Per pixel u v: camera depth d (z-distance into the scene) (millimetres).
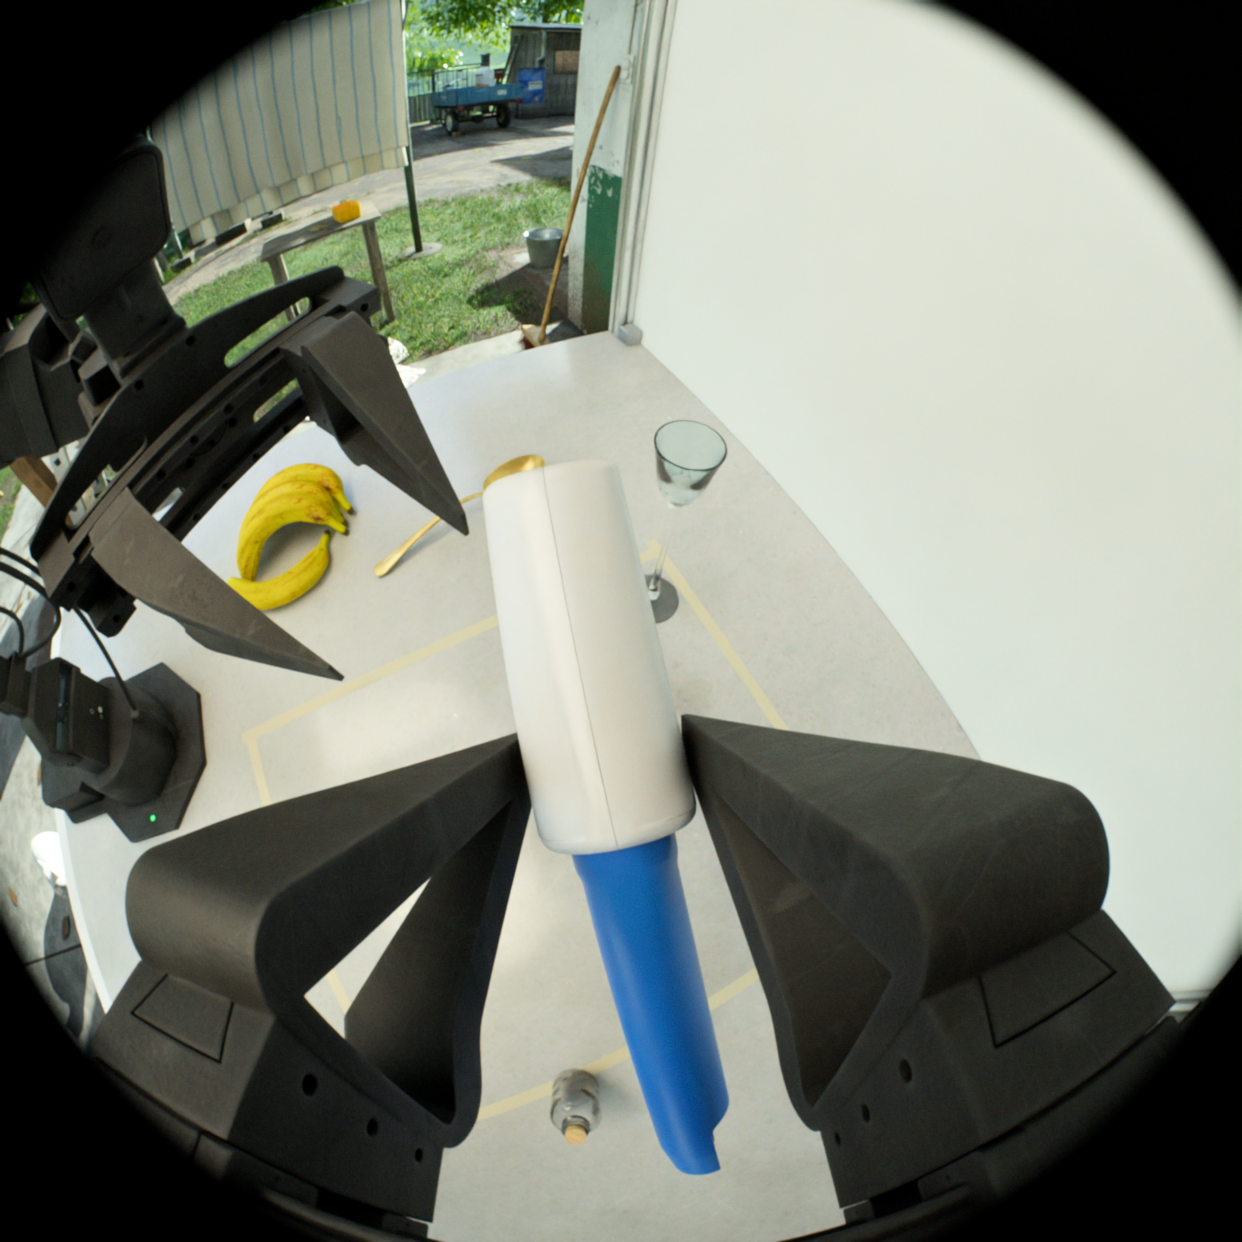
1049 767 384
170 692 405
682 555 556
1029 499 323
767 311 489
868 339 396
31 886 680
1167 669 238
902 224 291
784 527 592
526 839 407
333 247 2696
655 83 370
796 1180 252
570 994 347
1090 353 215
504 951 359
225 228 1382
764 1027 341
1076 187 144
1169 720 242
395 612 491
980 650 434
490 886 68
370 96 1199
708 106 355
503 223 2859
